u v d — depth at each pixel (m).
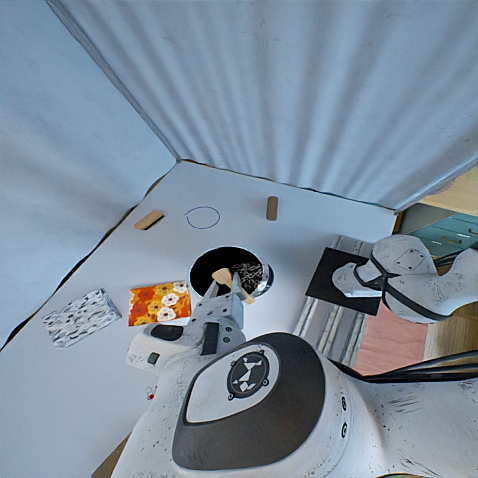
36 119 0.509
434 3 0.298
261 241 0.822
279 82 0.476
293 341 0.137
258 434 0.088
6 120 0.463
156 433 0.113
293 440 0.087
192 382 0.127
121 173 0.781
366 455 0.124
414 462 0.122
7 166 0.502
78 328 0.664
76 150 0.611
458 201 0.902
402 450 0.127
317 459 0.091
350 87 0.447
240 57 0.453
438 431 0.125
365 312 0.664
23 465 0.550
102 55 0.554
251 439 0.088
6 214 0.541
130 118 0.709
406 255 0.355
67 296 0.736
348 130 0.554
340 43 0.372
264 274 0.468
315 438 0.090
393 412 0.145
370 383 0.177
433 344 1.419
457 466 0.111
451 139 0.501
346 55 0.391
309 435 0.090
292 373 0.109
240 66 0.473
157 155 0.878
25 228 0.588
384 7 0.315
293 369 0.112
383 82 0.418
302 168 0.781
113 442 0.568
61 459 0.554
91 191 0.713
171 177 0.964
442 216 1.077
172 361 0.170
